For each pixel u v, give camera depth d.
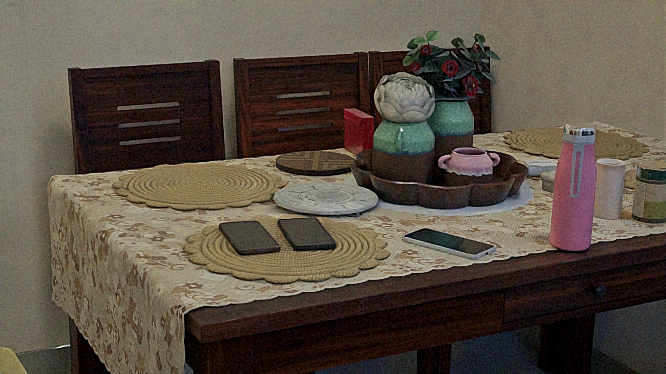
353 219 2.038
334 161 2.405
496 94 3.399
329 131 3.108
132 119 2.831
